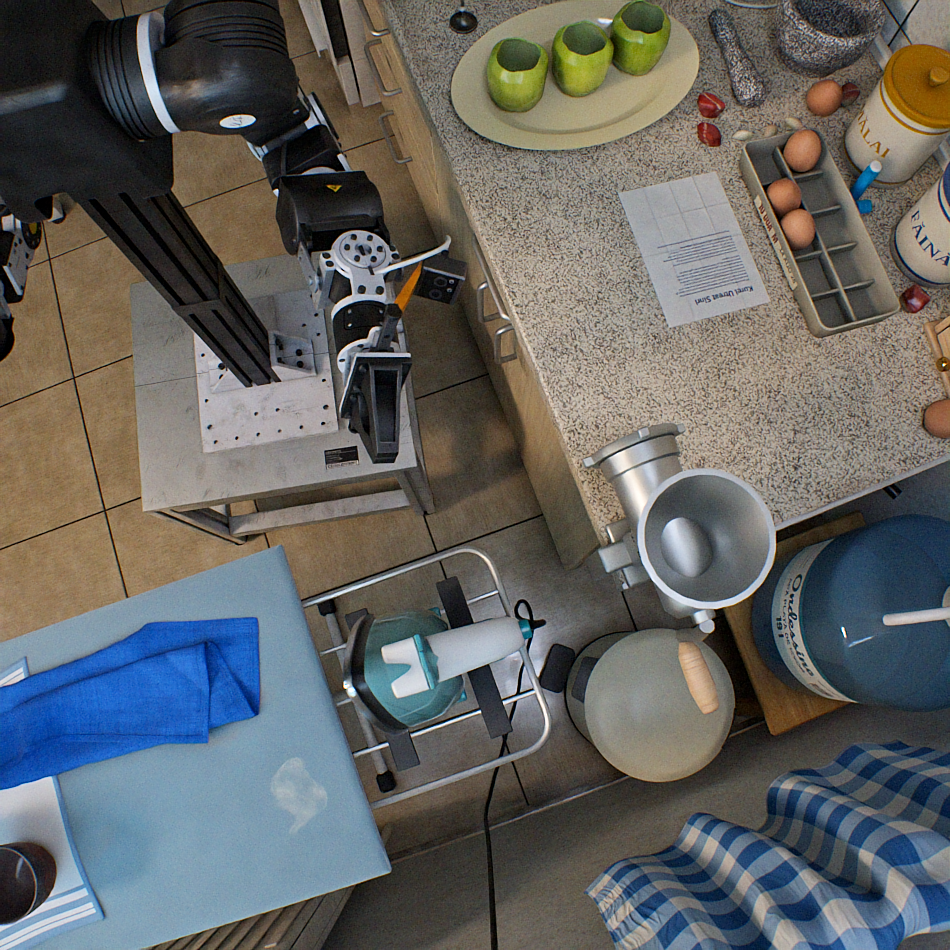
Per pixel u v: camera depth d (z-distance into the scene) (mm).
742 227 912
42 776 763
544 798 1581
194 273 888
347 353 671
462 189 931
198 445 1266
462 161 937
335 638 1635
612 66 956
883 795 695
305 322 1298
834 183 896
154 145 650
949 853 506
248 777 772
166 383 1291
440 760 1602
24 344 1822
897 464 847
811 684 1174
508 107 921
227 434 1259
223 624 805
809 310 858
